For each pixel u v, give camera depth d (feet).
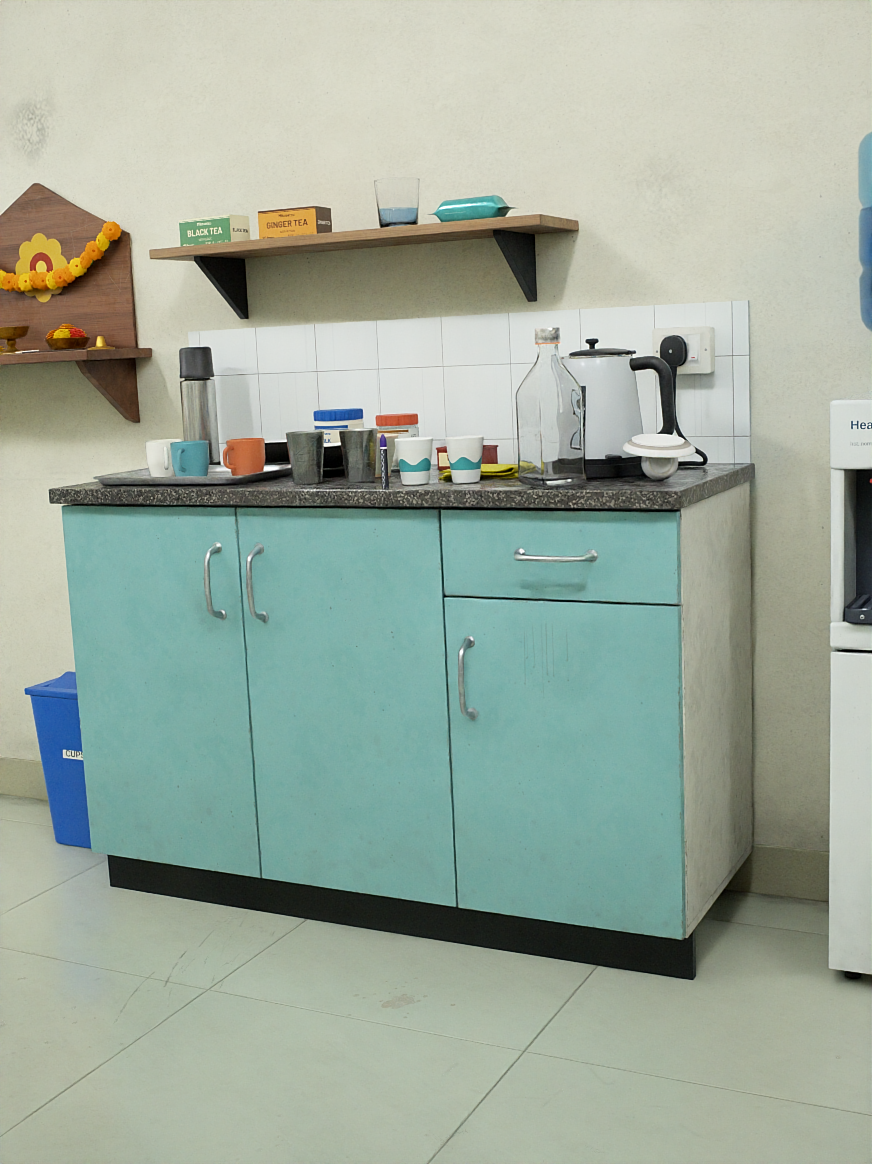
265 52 9.767
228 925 9.021
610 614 7.624
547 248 9.092
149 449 9.394
